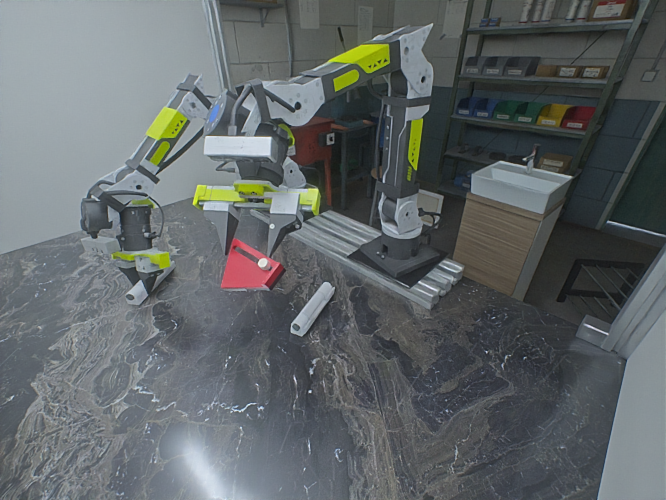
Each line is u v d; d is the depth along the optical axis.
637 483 0.337
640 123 2.356
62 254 0.905
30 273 0.831
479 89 2.993
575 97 2.544
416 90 0.564
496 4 2.667
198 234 0.995
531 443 0.474
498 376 0.567
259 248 0.925
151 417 0.510
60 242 0.959
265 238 0.973
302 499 0.417
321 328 0.663
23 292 0.769
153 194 1.133
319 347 0.622
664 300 0.524
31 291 0.771
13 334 0.659
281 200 0.447
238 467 0.449
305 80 0.486
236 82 2.397
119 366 0.590
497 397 0.534
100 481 0.438
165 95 1.050
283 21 2.481
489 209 1.575
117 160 1.020
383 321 0.679
